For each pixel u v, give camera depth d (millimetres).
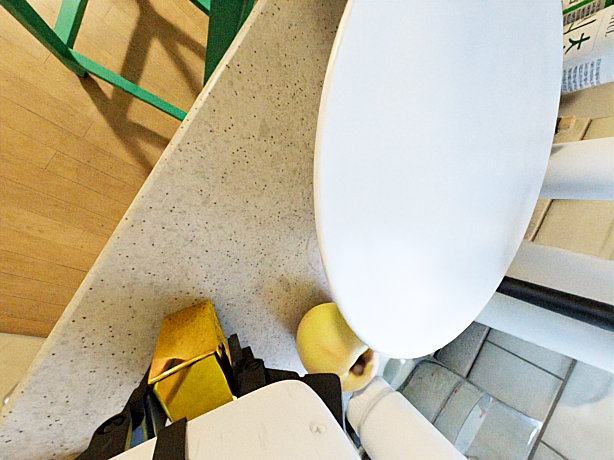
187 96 786
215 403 117
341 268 97
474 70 117
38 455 130
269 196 168
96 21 635
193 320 137
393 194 106
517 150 171
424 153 111
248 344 189
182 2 721
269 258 180
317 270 211
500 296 269
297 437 59
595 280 219
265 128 154
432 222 130
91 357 132
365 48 78
